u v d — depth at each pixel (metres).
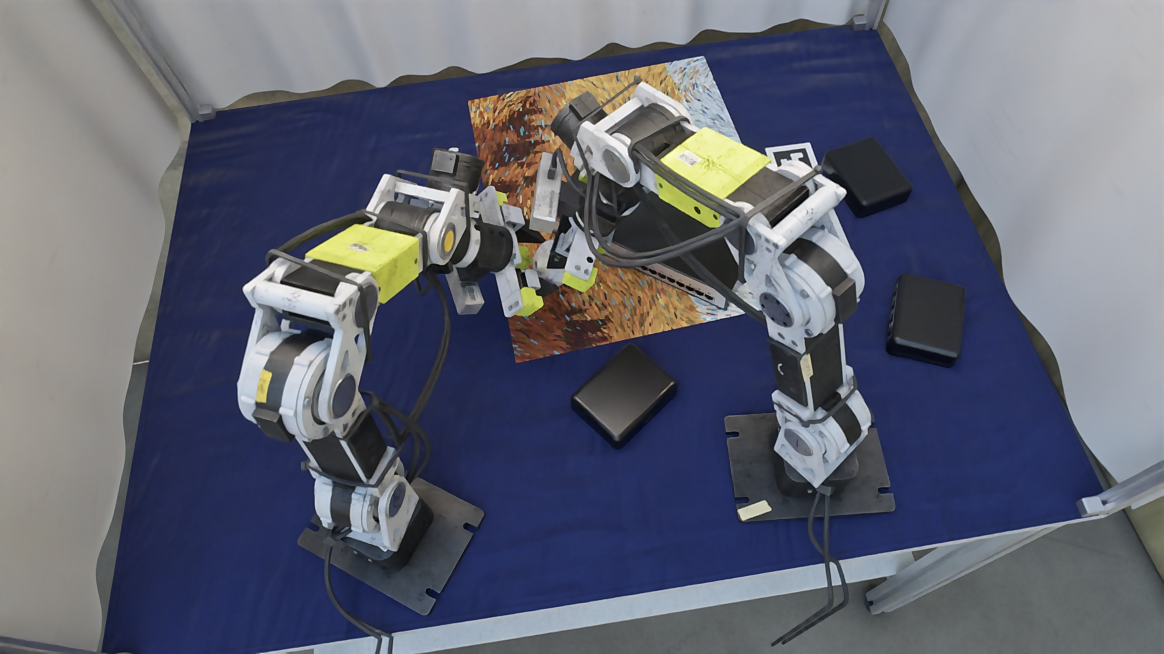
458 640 1.358
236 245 1.082
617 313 0.998
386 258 0.635
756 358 0.957
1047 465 0.871
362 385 0.961
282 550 0.859
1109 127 0.781
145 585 0.845
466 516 0.861
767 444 0.889
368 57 1.179
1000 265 1.920
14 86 0.825
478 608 0.819
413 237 0.680
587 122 0.693
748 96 1.187
